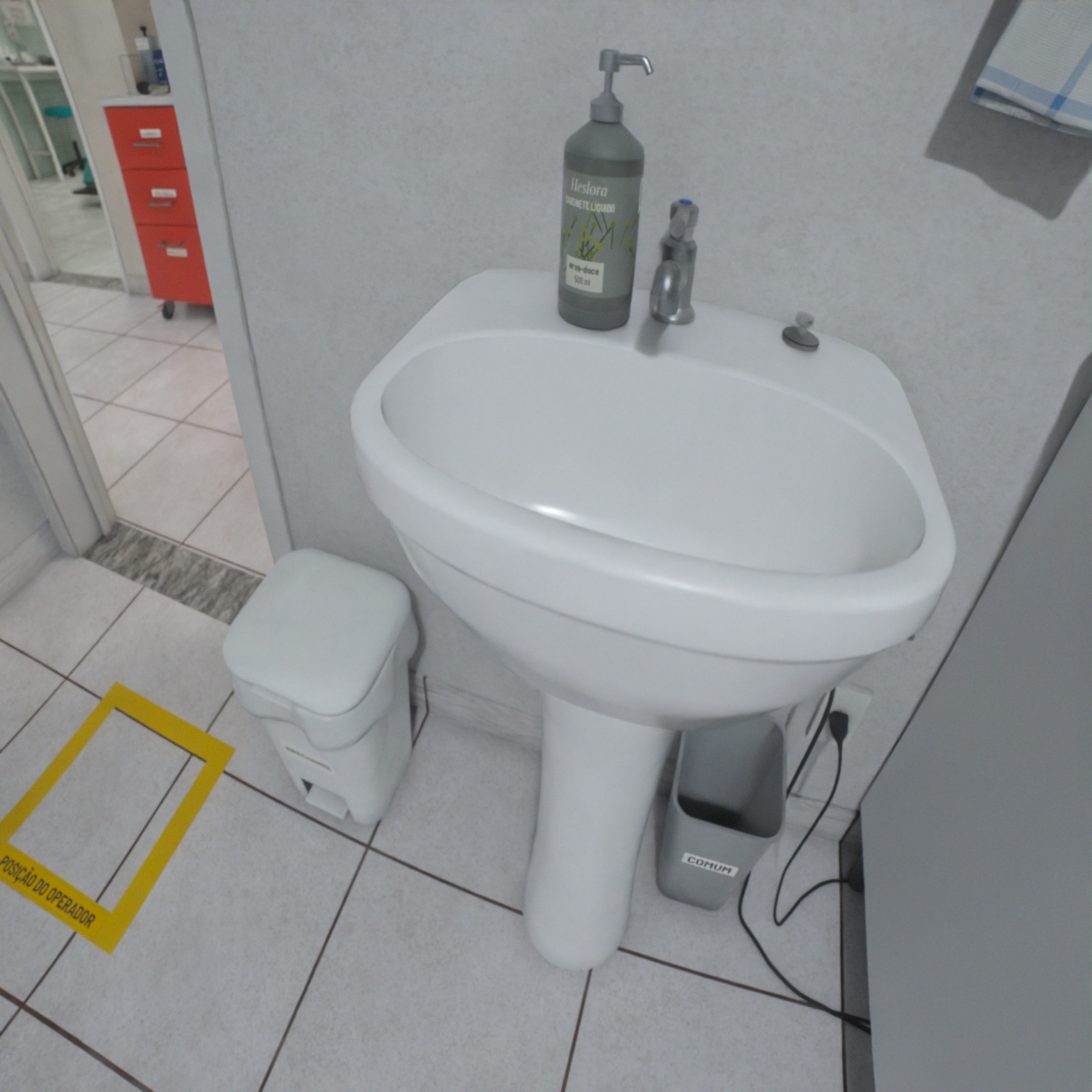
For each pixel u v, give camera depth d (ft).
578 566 1.226
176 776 3.661
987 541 2.232
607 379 1.925
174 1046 2.630
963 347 1.906
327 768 3.210
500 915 3.232
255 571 4.992
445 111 2.101
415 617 3.694
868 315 1.984
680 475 1.986
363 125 2.217
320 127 2.270
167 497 5.644
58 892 3.073
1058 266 1.674
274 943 3.029
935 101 1.579
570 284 1.876
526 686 3.688
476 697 3.874
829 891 3.291
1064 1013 1.484
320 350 2.876
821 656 1.216
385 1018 2.822
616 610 1.250
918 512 1.398
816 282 1.995
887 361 2.039
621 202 1.702
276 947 3.015
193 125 2.381
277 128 2.323
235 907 3.138
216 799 3.583
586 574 1.227
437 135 2.159
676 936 3.155
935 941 2.121
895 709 2.851
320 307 2.744
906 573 1.203
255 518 5.459
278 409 3.175
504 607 1.459
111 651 4.316
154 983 2.813
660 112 1.882
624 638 1.350
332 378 2.943
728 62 1.729
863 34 1.559
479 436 2.033
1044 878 1.630
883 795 2.954
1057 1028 1.497
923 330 1.933
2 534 4.510
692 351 1.859
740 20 1.653
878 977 2.501
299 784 3.557
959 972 1.928
